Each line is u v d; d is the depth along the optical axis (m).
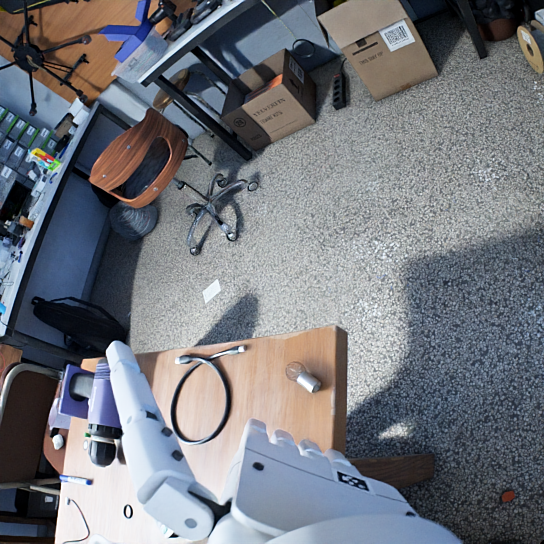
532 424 0.726
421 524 0.064
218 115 2.002
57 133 2.237
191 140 2.654
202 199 1.847
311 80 1.918
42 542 1.326
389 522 0.064
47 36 1.732
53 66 1.859
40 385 1.058
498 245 0.987
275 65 1.872
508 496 0.672
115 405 0.561
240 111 1.783
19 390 0.968
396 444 0.945
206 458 0.444
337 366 0.394
